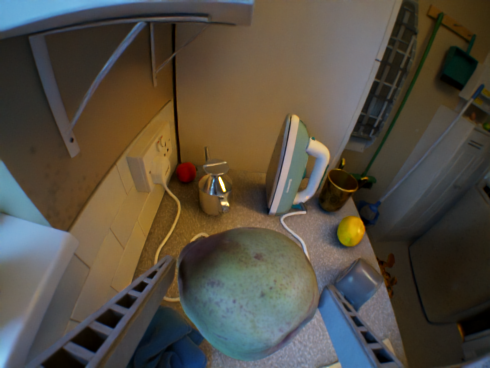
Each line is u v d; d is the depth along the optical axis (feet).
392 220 4.624
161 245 1.424
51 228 0.551
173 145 1.952
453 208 3.631
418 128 3.659
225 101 1.773
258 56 1.481
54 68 0.457
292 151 1.436
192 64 1.533
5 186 0.413
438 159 3.298
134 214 1.234
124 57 0.849
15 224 0.519
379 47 1.309
